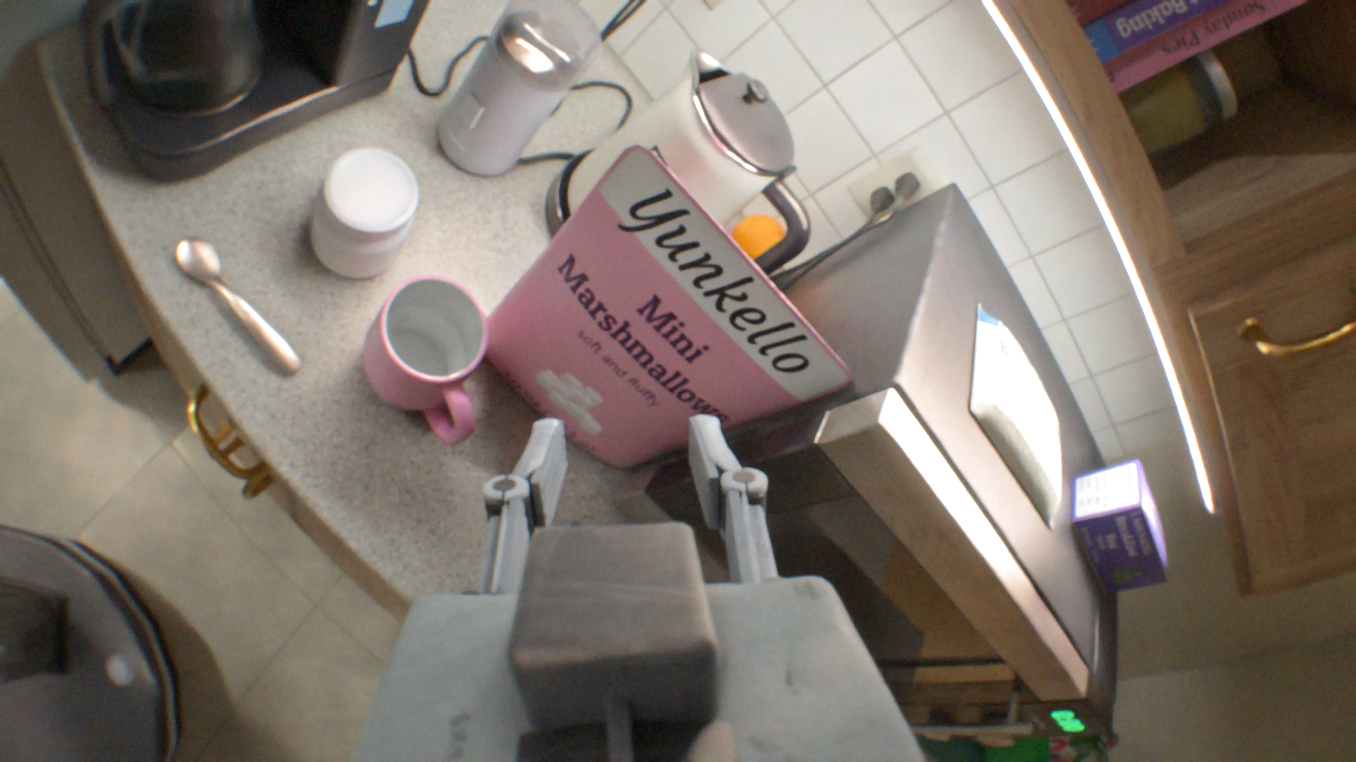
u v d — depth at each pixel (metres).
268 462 0.288
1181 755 0.929
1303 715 0.778
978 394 0.399
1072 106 0.306
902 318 0.388
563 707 0.070
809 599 0.113
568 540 0.094
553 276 0.344
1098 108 0.299
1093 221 0.617
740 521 0.172
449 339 0.398
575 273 0.335
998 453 0.408
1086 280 0.664
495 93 0.403
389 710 0.068
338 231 0.323
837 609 0.111
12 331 0.422
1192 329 0.354
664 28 0.662
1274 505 0.383
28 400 0.437
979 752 0.863
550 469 0.201
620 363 0.367
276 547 0.796
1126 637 1.089
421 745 0.063
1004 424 0.400
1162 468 0.789
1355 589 0.754
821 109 0.663
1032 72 0.330
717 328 0.342
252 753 0.582
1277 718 0.823
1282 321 0.301
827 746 0.076
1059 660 0.389
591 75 0.655
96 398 0.567
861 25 0.583
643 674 0.071
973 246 0.546
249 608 0.706
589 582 0.083
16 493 0.376
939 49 0.570
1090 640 0.459
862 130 0.661
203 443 0.310
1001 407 0.399
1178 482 0.792
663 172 0.291
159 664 0.450
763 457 0.353
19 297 0.280
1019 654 0.399
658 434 0.415
